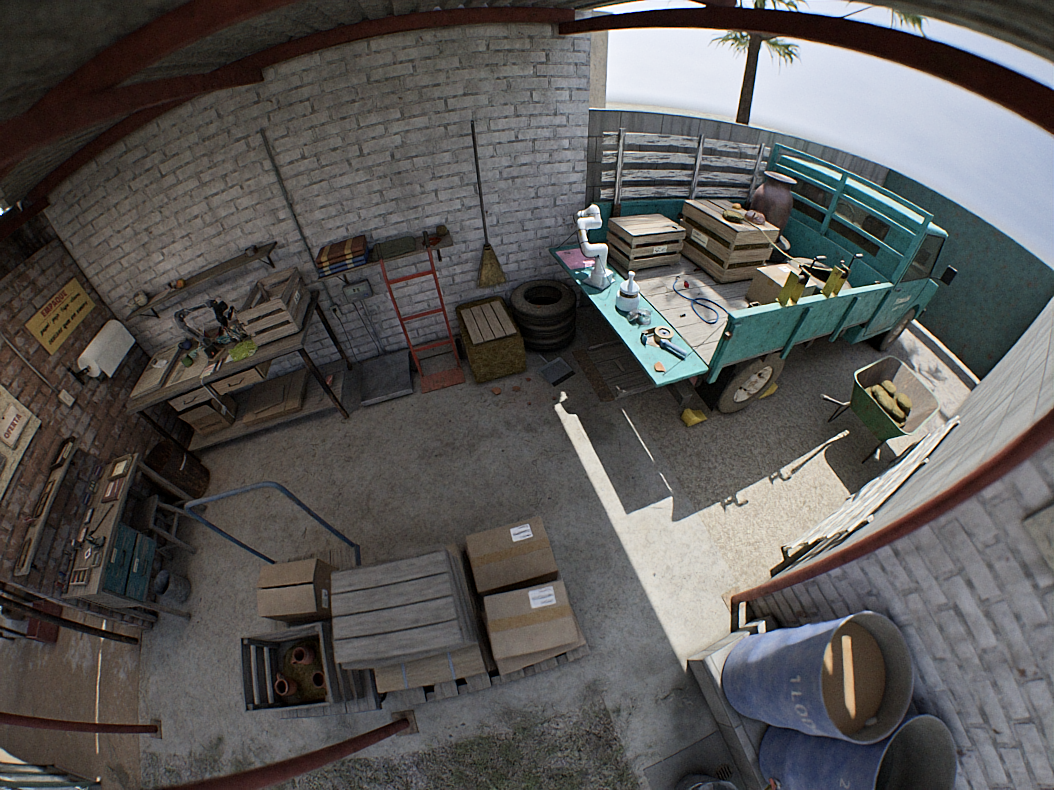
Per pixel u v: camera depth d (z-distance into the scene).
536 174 2.322
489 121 1.919
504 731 1.260
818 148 2.655
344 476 2.237
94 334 1.379
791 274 1.444
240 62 1.011
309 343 2.680
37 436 0.836
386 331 2.910
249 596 1.614
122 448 1.555
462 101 1.757
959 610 0.508
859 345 3.128
